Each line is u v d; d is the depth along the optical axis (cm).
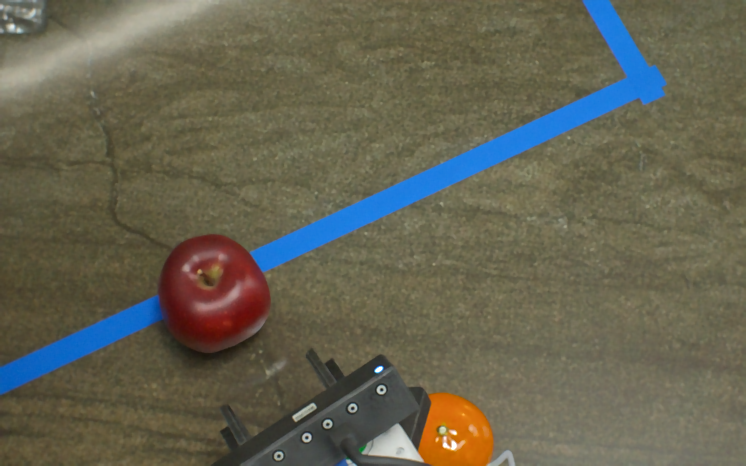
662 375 100.8
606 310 102.7
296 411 76.5
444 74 110.0
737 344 101.5
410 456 79.1
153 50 111.5
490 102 109.0
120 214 106.5
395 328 102.7
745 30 110.6
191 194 106.9
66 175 107.8
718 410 99.8
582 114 108.4
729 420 99.5
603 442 99.2
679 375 100.8
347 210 106.1
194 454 99.8
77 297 104.3
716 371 100.8
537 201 105.9
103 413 101.0
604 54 110.2
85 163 108.1
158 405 101.1
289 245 105.2
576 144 107.5
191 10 112.7
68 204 107.0
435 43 111.0
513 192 106.2
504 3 112.1
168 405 101.1
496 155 107.3
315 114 109.1
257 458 74.1
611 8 111.6
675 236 104.6
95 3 113.2
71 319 103.7
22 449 100.3
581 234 104.9
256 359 102.1
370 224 105.6
